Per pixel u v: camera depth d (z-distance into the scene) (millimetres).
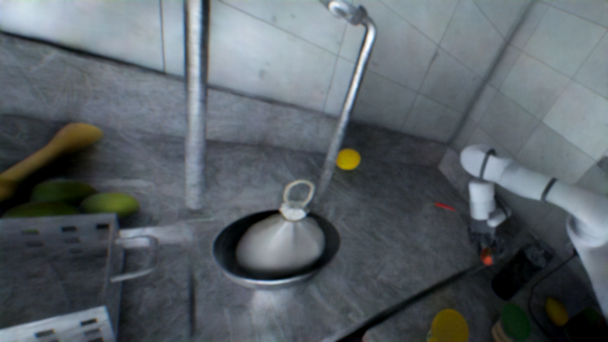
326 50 625
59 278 273
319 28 586
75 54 394
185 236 384
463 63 942
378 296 511
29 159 340
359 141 850
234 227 404
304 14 551
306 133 712
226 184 512
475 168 514
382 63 741
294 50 584
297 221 397
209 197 465
